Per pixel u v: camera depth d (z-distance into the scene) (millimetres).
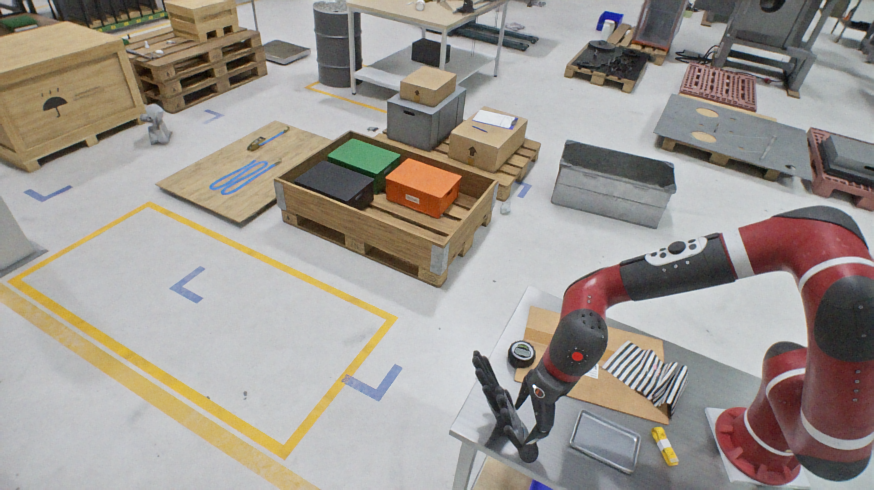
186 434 2035
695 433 1247
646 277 882
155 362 2290
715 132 4473
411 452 2062
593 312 869
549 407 948
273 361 2354
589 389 1322
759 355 2636
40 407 2064
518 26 7002
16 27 4877
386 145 3434
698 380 1378
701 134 4435
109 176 3417
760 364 2587
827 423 757
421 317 2651
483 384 1065
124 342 2361
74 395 2122
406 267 2916
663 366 1398
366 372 2351
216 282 2721
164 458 1950
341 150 3331
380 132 4246
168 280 2702
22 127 3244
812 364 716
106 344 2342
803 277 698
